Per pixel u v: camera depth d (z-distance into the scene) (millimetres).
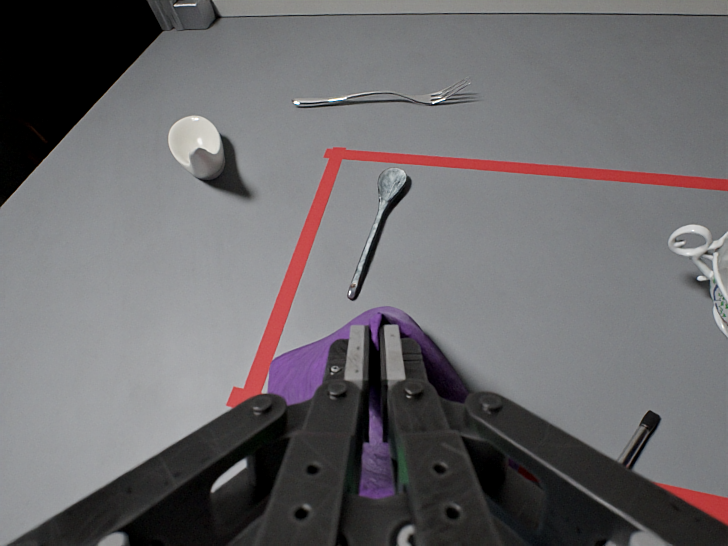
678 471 219
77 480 255
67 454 265
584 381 252
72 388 292
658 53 429
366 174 378
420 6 527
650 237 304
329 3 551
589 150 361
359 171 381
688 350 255
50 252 371
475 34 491
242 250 345
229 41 557
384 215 347
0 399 293
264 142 422
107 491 72
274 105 458
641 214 317
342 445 76
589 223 318
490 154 373
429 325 286
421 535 58
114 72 1453
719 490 212
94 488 251
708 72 402
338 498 65
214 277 332
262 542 57
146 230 372
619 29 462
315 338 291
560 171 351
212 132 410
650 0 461
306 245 339
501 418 90
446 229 331
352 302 304
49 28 1209
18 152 1180
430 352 150
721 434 227
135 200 397
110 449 264
